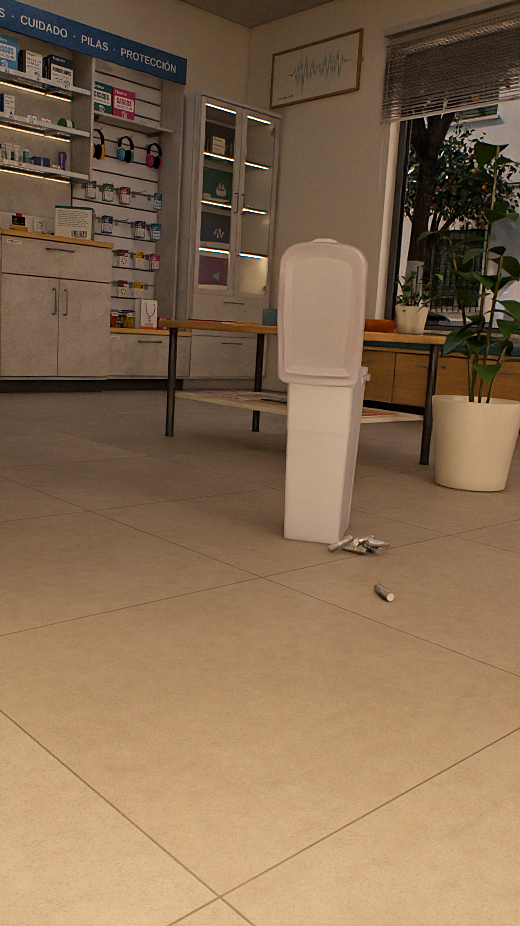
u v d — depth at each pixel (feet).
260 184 18.773
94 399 14.939
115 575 4.729
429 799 2.625
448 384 14.324
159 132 17.660
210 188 19.399
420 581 4.975
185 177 17.856
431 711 3.247
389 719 3.157
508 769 2.840
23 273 14.774
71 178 16.575
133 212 18.018
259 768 2.748
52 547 5.222
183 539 5.610
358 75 17.156
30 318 15.005
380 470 8.992
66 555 5.066
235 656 3.671
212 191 17.871
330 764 2.802
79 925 1.989
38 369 15.276
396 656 3.784
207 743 2.892
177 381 18.185
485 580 5.079
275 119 18.741
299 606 4.390
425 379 14.675
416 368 14.803
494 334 15.066
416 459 9.971
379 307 17.387
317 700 3.282
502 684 3.545
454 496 7.753
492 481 8.061
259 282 19.652
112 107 16.869
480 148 8.070
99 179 17.324
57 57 15.800
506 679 3.601
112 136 17.372
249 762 2.782
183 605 4.295
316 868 2.254
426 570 5.219
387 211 17.070
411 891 2.184
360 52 17.089
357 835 2.414
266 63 19.218
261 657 3.678
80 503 6.507
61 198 16.816
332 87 17.732
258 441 10.708
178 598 4.399
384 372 15.348
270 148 19.073
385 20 16.633
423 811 2.557
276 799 2.573
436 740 3.014
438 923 2.070
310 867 2.256
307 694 3.331
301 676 3.501
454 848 2.380
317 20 17.971
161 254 18.422
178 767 2.724
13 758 2.717
